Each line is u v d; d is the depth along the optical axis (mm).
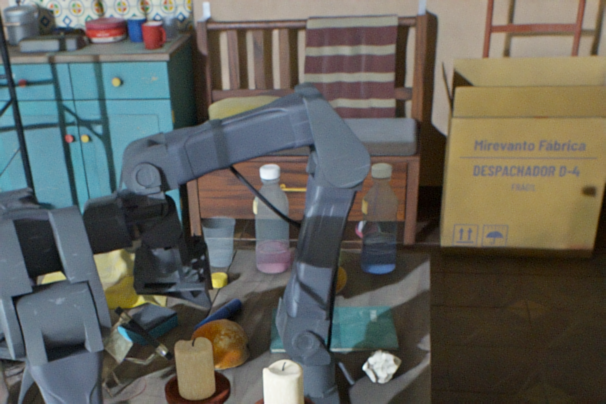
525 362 2773
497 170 3268
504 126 3175
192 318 1548
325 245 1159
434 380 2714
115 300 1625
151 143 1089
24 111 3595
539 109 3102
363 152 1072
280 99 1083
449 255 3500
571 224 3328
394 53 3512
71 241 767
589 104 3050
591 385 2639
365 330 1459
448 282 3293
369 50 3524
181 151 1061
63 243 764
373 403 1282
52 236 794
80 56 3420
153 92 3447
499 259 3441
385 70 3549
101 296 768
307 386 1276
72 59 3432
